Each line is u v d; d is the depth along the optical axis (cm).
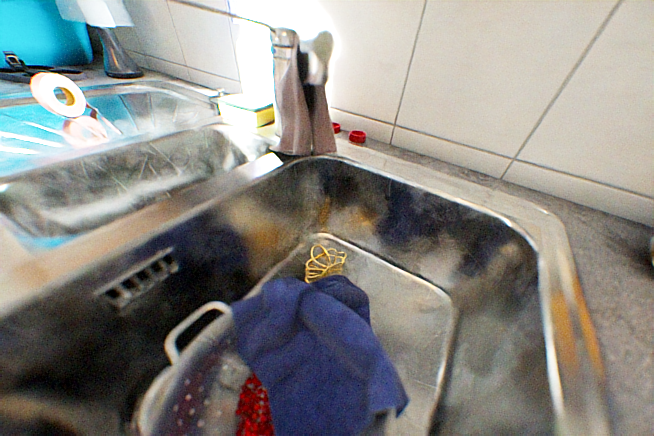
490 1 26.9
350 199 39.7
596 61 25.4
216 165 44.0
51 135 33.0
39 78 33.7
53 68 53.3
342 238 45.8
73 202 29.1
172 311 25.5
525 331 19.8
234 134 41.7
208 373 23.2
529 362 17.6
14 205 24.2
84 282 17.6
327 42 19.5
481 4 27.4
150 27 57.8
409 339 33.1
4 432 13.8
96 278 18.2
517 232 27.4
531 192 34.2
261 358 26.3
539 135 31.3
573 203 33.0
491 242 30.5
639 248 26.6
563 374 15.1
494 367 21.2
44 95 34.2
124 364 22.9
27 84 46.6
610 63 25.0
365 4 33.0
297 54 24.0
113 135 35.0
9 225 19.7
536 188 34.9
